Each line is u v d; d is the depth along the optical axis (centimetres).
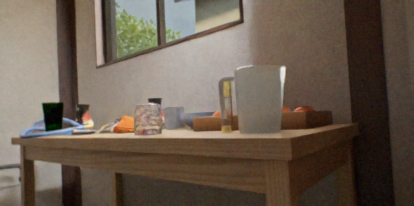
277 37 101.9
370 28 82.3
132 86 159.5
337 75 88.7
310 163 56.0
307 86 94.9
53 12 201.0
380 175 80.9
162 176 66.1
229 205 116.2
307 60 94.8
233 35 114.3
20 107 180.9
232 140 48.5
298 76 96.9
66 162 99.4
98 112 184.0
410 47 76.6
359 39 84.2
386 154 79.9
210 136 55.2
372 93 82.1
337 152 73.2
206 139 52.3
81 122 137.6
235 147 48.1
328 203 90.7
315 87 93.2
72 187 203.6
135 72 157.6
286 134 49.5
